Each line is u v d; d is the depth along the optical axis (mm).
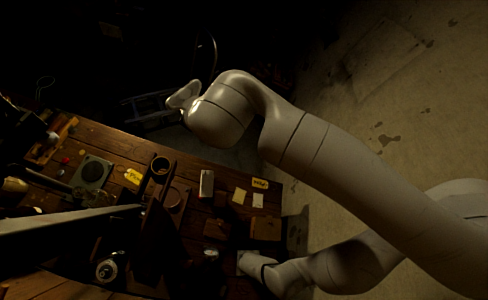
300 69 1662
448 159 354
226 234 639
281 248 999
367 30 813
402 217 101
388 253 177
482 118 292
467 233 75
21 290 231
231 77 178
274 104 159
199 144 1756
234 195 759
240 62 2050
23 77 1317
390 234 112
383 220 112
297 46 1958
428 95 446
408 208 98
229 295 550
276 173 1475
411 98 507
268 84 1649
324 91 1126
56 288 291
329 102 1036
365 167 118
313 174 140
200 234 630
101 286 440
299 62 1744
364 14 860
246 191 789
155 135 1623
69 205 496
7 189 378
